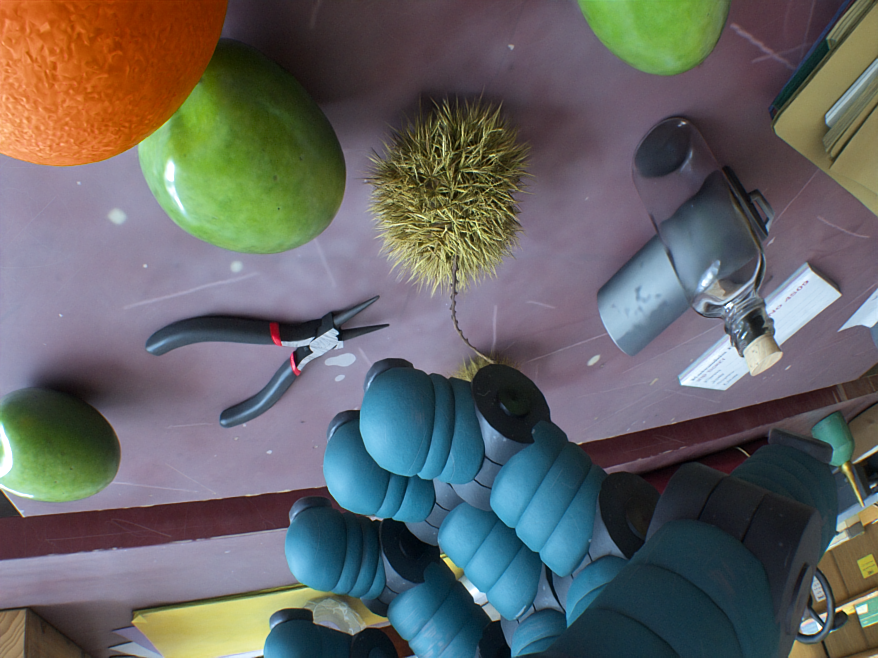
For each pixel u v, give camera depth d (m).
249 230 0.159
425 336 0.322
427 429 0.081
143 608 0.520
